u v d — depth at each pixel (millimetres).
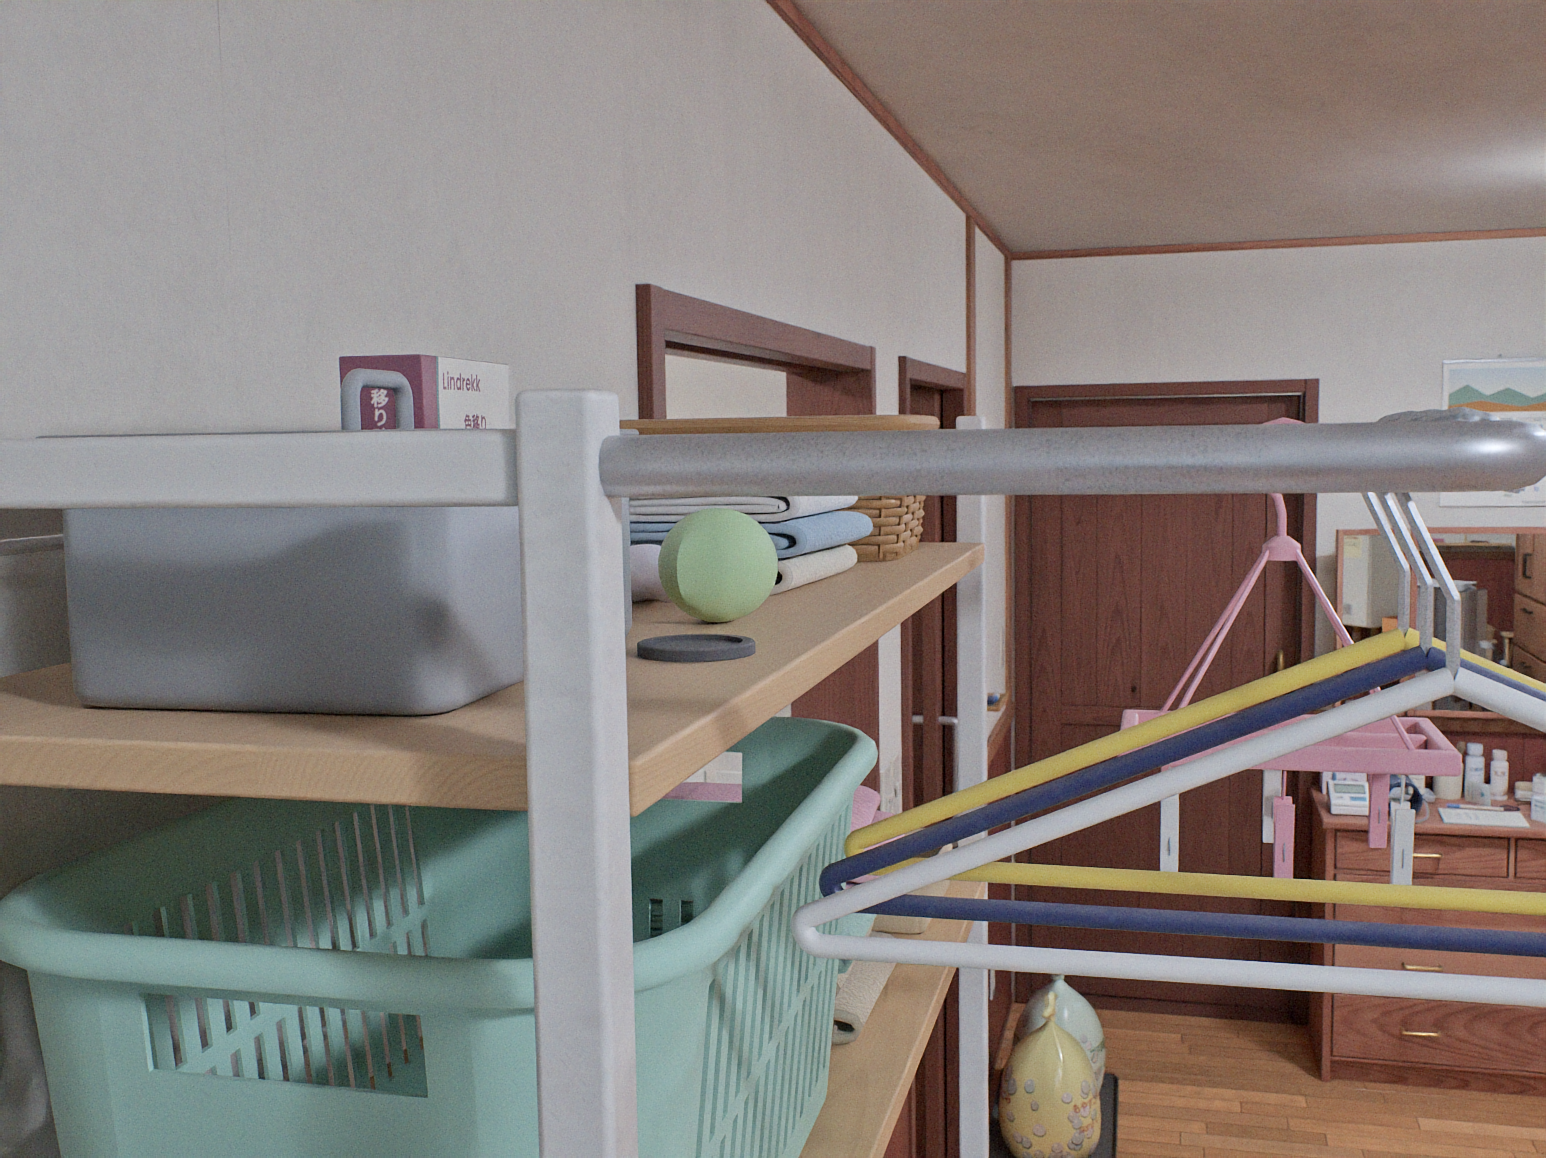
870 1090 831
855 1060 871
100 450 423
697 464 379
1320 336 4519
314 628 483
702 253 1617
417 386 711
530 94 1178
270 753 441
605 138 1336
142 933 607
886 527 1038
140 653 498
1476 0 1994
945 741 3702
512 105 1146
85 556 499
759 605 713
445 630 479
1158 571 4805
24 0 656
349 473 404
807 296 2091
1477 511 4456
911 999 963
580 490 385
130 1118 506
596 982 397
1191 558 4775
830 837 731
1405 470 339
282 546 483
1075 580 4873
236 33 806
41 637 669
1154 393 4644
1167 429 355
